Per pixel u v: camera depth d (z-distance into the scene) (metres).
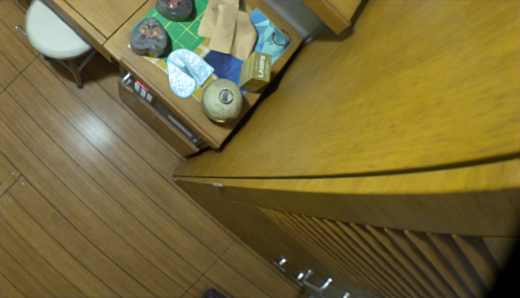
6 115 1.762
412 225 0.214
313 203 0.367
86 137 1.752
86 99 1.800
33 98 1.790
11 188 1.668
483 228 0.136
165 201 1.685
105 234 1.632
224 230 1.654
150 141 1.759
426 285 0.265
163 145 1.756
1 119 1.755
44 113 1.773
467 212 0.144
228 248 1.629
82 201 1.670
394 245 0.277
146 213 1.667
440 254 0.213
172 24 1.096
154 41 1.021
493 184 0.116
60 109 1.782
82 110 1.785
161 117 1.372
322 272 0.681
